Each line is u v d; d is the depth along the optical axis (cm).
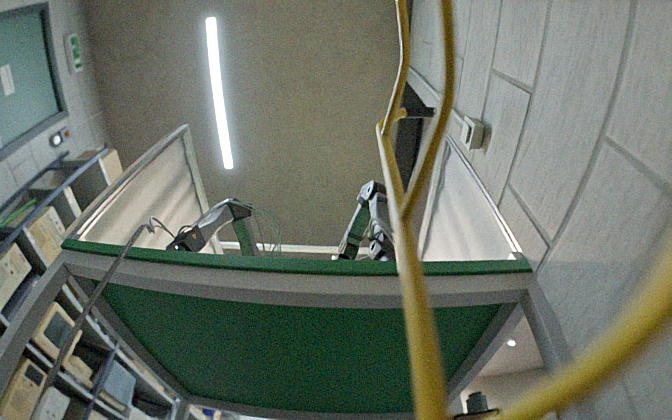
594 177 35.8
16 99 112.4
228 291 57.6
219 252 180.1
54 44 131.5
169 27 171.0
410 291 29.1
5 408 61.1
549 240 47.7
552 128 46.4
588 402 33.3
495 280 58.3
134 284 59.2
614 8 25.2
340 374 90.5
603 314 31.2
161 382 102.4
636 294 25.6
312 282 58.6
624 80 27.2
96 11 153.6
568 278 40.8
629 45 24.7
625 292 27.7
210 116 214.2
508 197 63.9
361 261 62.2
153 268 59.2
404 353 80.8
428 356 22.9
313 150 231.2
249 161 237.6
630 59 25.1
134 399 232.4
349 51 186.3
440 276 59.9
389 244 74.4
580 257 38.4
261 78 197.8
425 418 18.8
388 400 107.4
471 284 57.8
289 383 97.6
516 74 57.5
